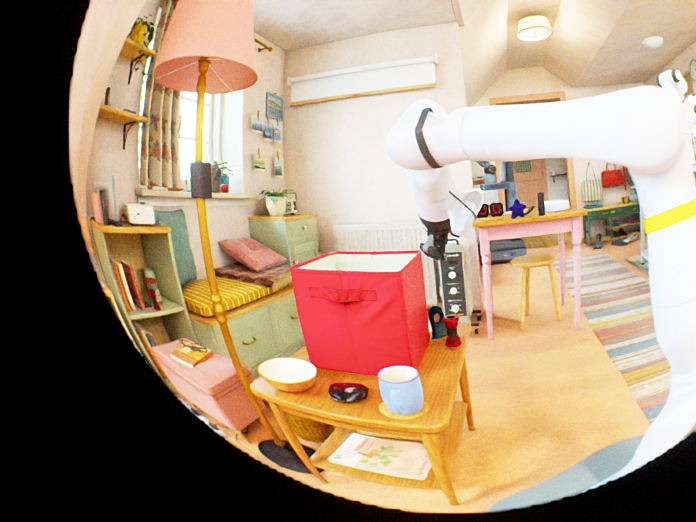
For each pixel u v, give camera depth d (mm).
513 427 997
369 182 2744
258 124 2479
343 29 2744
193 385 583
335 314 737
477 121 459
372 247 2575
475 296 2537
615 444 463
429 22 2802
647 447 230
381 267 1005
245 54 790
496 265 4223
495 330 2161
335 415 506
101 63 586
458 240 2367
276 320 1635
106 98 920
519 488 531
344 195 2754
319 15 2449
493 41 3855
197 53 665
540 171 7868
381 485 564
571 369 1436
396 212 2690
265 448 577
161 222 1221
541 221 2071
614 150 353
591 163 5060
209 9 706
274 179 2684
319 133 2846
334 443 683
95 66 555
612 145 354
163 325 1079
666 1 2453
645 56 3863
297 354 798
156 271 1127
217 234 1876
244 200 2222
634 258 3438
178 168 1456
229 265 1855
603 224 4918
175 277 1107
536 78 5318
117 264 749
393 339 719
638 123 338
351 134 2811
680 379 298
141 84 1307
